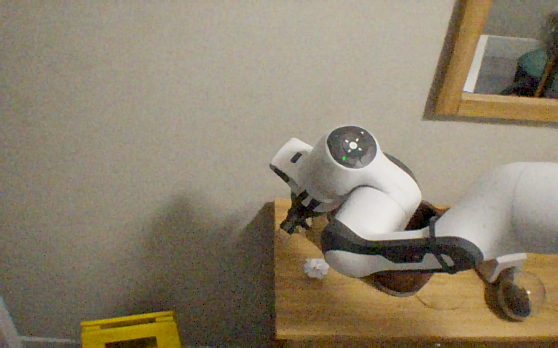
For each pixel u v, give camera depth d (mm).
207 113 1270
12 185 1404
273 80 1216
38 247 1562
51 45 1146
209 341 1885
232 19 1119
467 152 1357
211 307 1756
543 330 1226
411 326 1214
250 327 1832
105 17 1109
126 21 1116
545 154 1364
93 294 1707
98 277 1652
